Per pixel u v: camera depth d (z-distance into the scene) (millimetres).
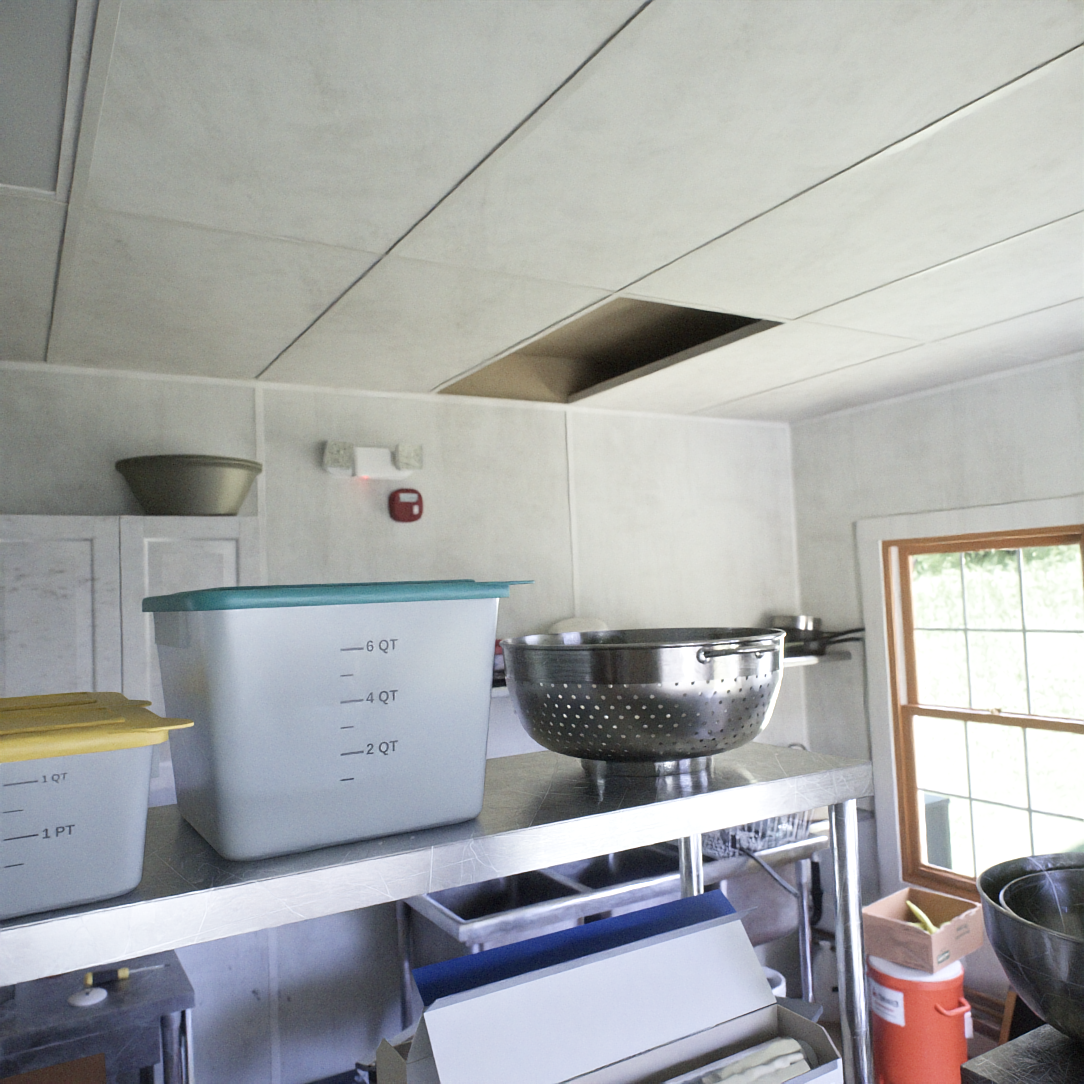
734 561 4047
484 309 2386
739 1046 821
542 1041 741
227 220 1768
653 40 1244
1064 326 2788
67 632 2421
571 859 654
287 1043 2943
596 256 2041
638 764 792
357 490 3187
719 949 860
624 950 805
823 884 4113
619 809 679
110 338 2503
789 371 3232
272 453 3046
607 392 3452
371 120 1421
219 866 574
